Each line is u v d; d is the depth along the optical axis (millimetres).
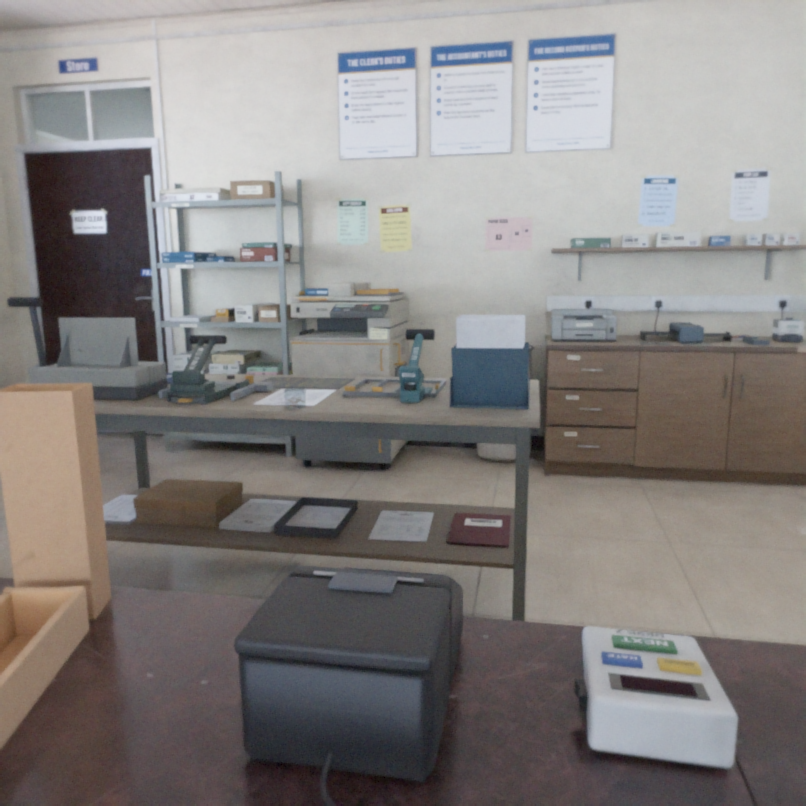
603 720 474
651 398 3842
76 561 665
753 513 3403
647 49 4063
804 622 2354
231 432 2273
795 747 488
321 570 564
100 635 648
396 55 4323
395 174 4469
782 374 3692
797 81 3951
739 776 461
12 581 764
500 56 4211
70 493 652
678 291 4281
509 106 4255
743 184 4101
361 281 4643
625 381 3851
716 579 2686
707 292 4251
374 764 455
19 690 521
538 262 4405
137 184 4813
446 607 505
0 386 5035
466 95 4290
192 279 4867
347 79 4405
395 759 451
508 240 4413
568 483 3908
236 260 4780
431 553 2332
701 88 4048
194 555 2961
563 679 571
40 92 4891
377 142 4444
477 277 4495
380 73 4361
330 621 478
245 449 4726
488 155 4340
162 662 602
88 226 4941
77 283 5042
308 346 4066
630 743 473
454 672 583
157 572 2796
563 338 3987
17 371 5197
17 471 644
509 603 2508
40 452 642
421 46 4294
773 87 3979
